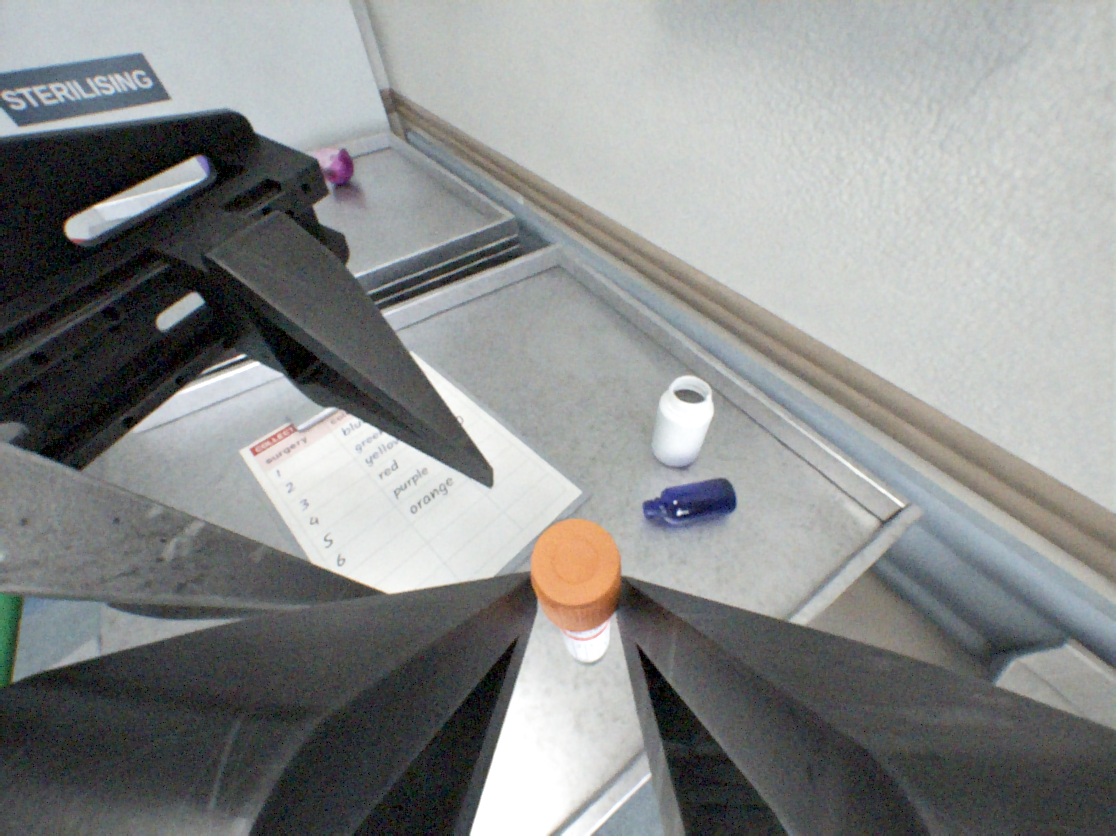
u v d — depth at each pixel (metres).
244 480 0.422
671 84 0.431
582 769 0.274
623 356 0.515
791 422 0.407
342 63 0.940
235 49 0.838
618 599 0.083
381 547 0.369
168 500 0.411
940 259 0.319
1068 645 0.318
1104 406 0.285
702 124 0.424
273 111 0.924
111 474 0.432
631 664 0.080
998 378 0.325
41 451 0.095
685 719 0.064
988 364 0.326
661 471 0.412
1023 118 0.254
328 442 0.443
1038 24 0.234
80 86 0.761
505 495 0.397
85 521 0.066
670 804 0.056
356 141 0.934
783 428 0.417
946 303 0.329
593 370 0.502
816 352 0.434
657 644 0.064
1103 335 0.270
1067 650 0.318
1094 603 0.335
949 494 0.397
